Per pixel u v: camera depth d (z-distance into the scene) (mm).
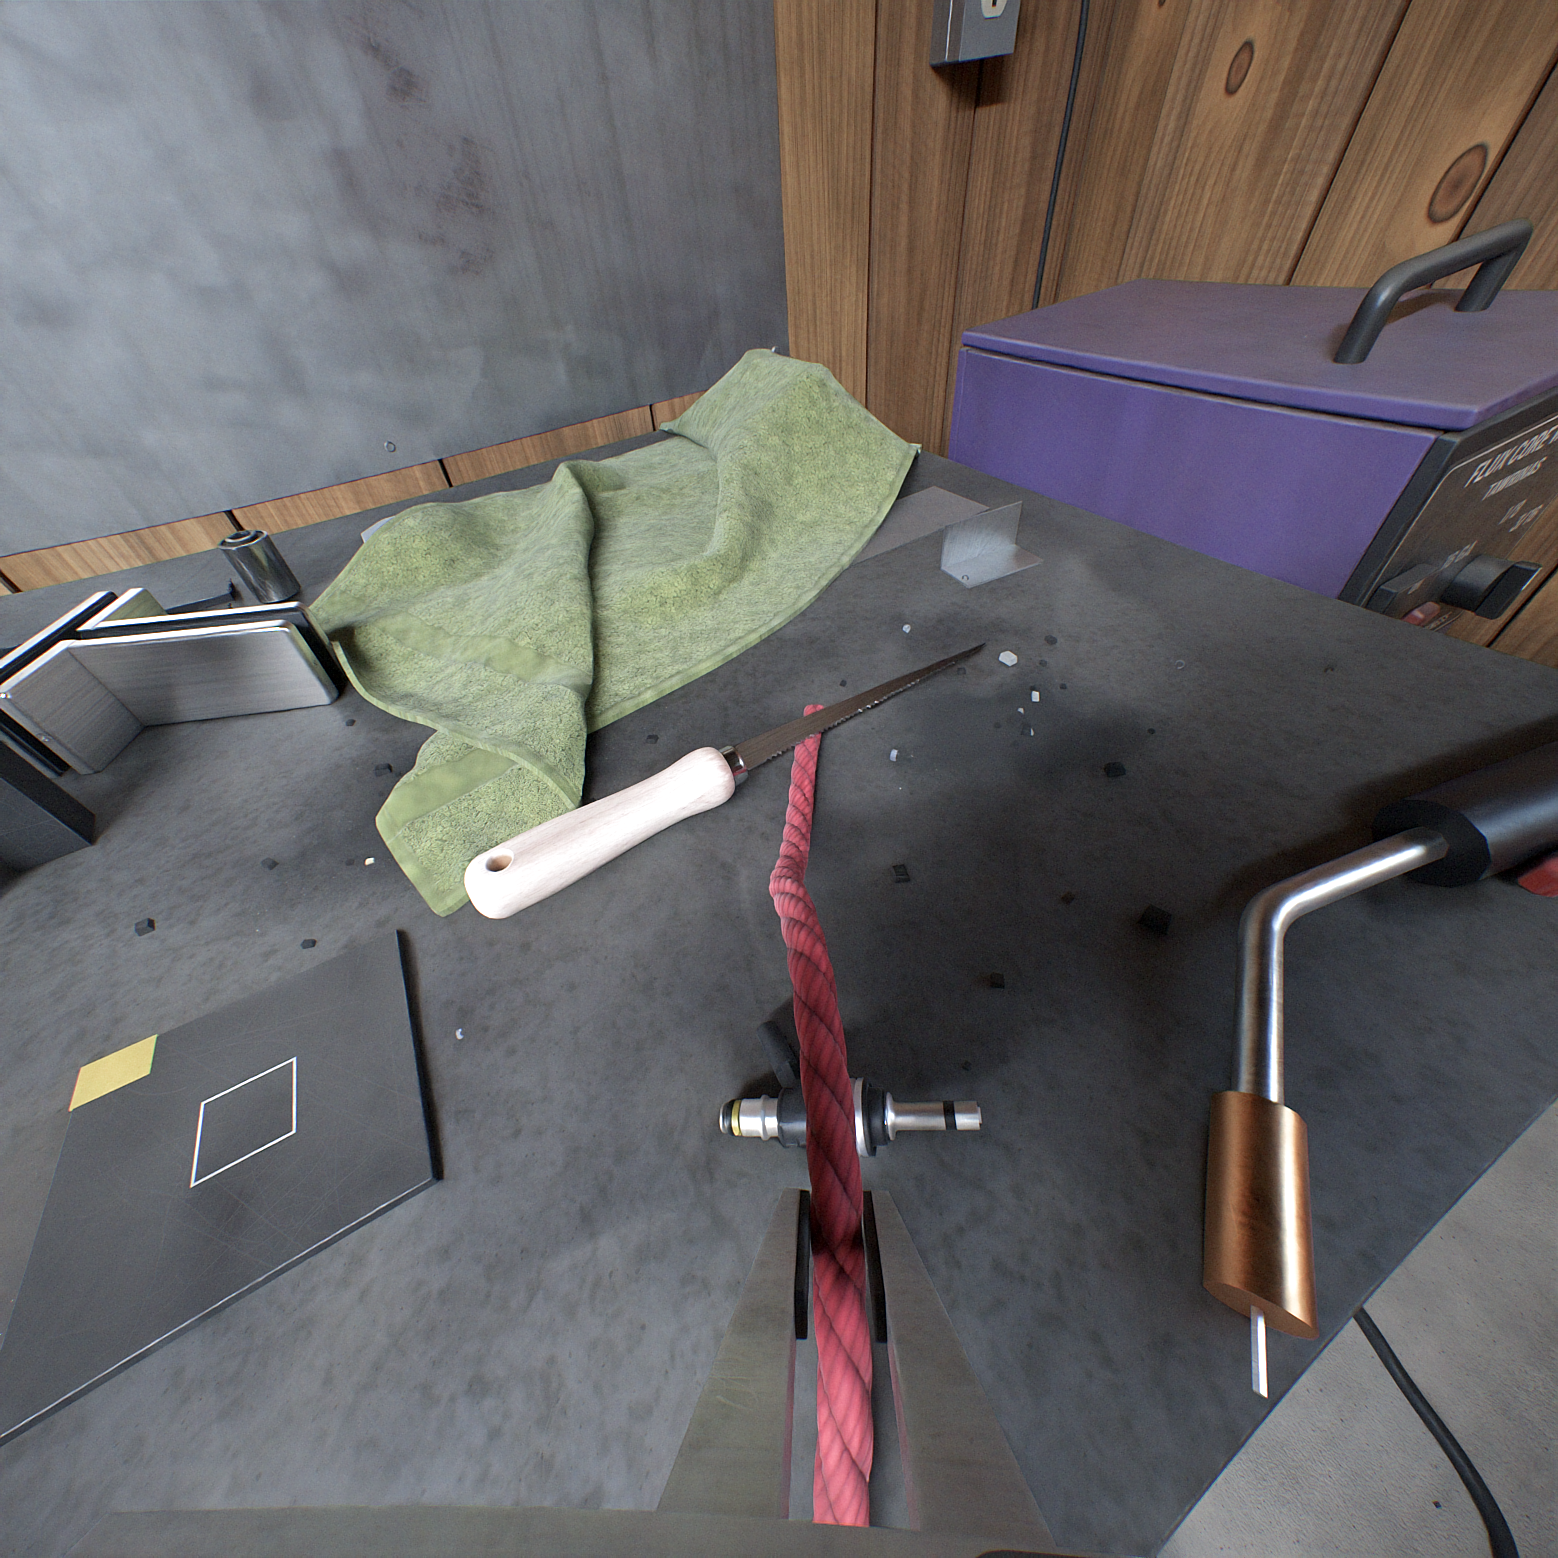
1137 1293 167
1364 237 763
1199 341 552
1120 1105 197
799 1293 113
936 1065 210
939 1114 182
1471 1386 774
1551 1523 710
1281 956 205
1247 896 244
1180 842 263
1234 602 379
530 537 514
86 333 517
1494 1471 733
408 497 674
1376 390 432
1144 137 883
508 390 666
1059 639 369
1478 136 682
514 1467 156
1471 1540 703
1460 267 468
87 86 465
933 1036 217
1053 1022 217
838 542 465
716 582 426
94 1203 201
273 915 278
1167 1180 183
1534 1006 210
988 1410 88
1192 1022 213
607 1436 157
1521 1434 749
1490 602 553
